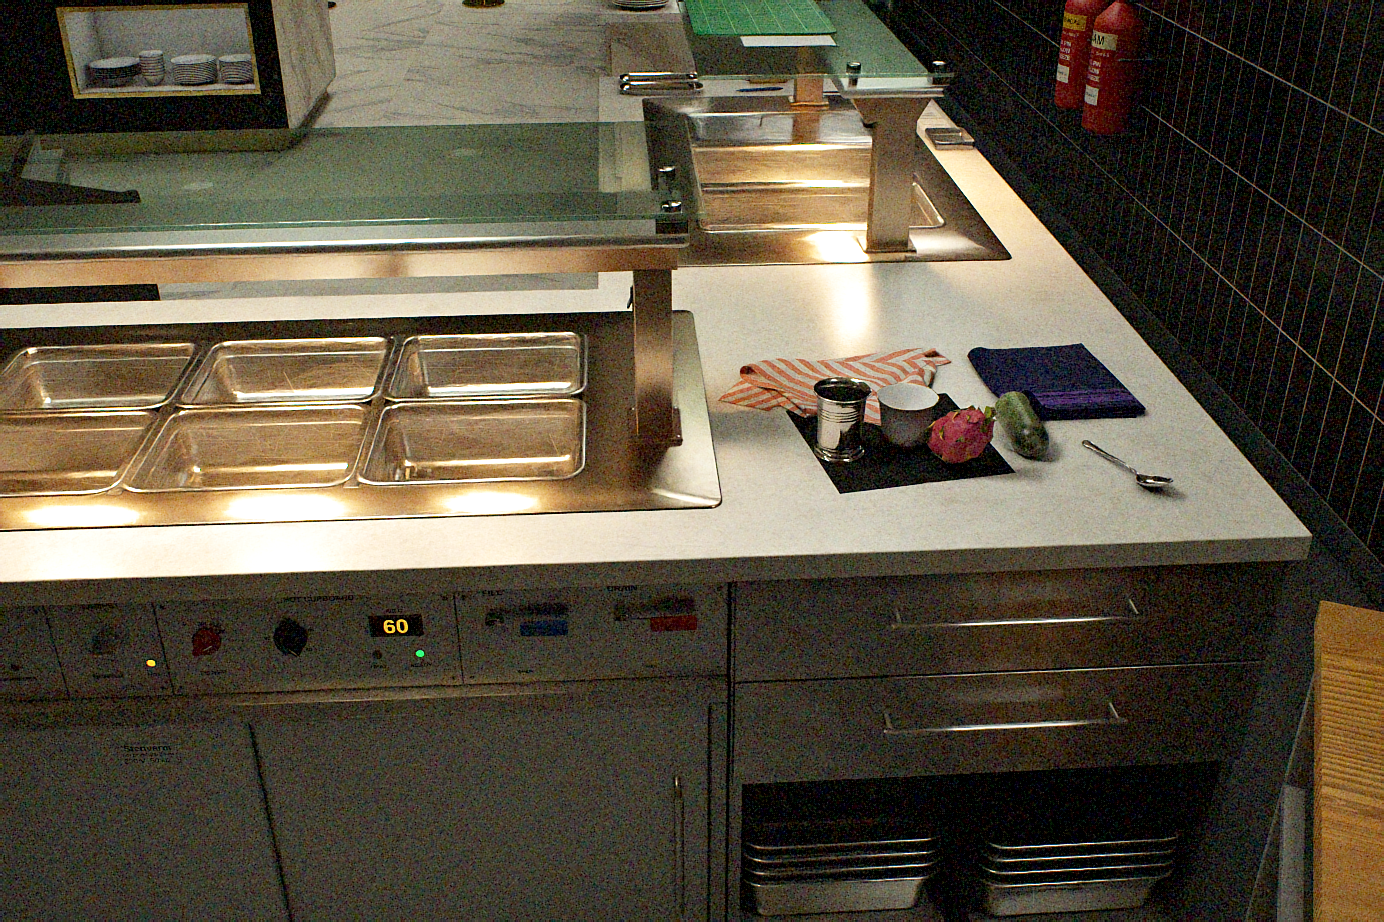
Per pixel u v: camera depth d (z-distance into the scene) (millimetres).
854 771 1937
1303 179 3474
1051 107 5471
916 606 1805
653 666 1849
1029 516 1817
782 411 2093
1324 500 3423
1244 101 3786
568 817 1976
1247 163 3782
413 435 2120
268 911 2001
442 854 1996
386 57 8438
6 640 1764
